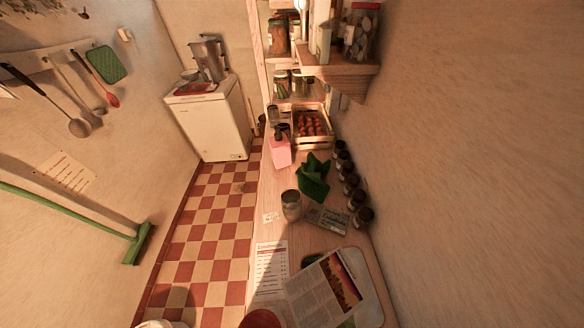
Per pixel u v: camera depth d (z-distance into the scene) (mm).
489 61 155
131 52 977
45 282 526
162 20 1253
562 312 109
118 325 765
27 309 481
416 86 267
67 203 623
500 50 143
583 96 97
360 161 529
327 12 360
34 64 524
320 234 492
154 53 1180
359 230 498
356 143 552
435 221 245
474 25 164
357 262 433
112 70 817
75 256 630
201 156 1771
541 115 119
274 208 555
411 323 300
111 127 850
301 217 531
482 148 172
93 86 750
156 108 1204
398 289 346
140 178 1034
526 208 133
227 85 1368
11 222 466
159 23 1220
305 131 811
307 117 892
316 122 849
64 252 593
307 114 906
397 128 329
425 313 264
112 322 739
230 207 1478
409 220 308
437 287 240
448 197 221
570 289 106
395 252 357
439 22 208
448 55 202
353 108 555
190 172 1617
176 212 1362
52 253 555
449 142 215
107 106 827
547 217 118
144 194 1057
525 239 133
